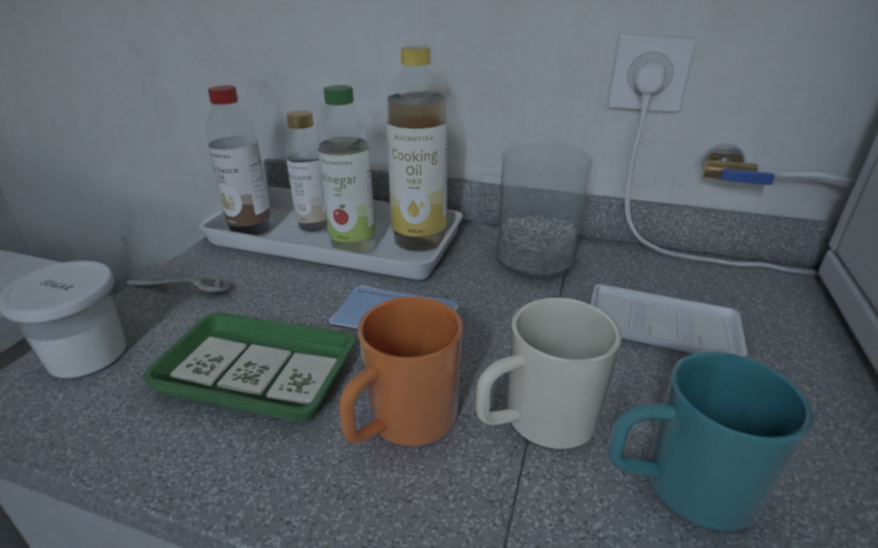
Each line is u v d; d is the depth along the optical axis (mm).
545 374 378
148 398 473
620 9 599
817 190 624
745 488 328
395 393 389
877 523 360
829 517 364
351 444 425
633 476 395
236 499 383
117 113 925
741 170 597
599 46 625
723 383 381
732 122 618
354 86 753
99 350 497
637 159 674
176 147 919
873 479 390
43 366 512
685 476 347
